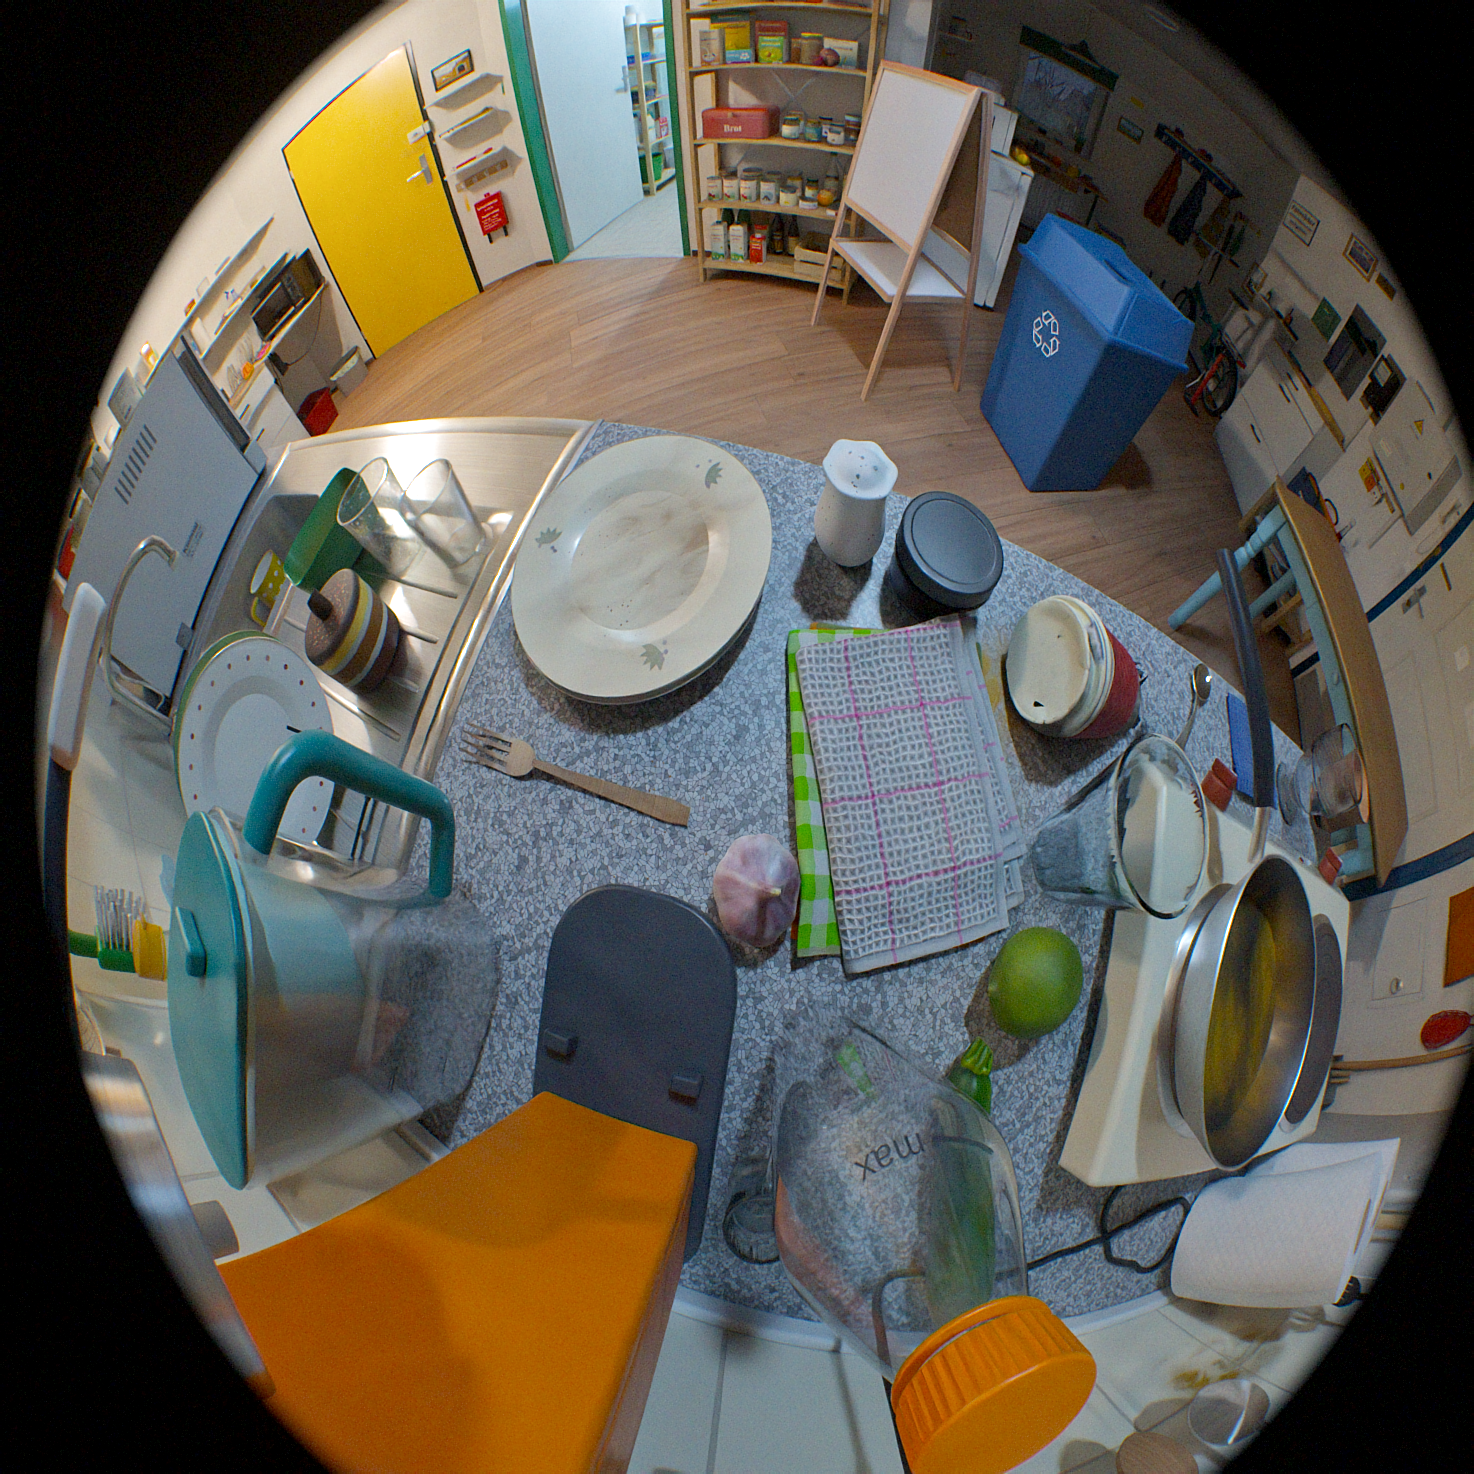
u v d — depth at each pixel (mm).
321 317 1332
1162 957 235
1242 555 948
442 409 1653
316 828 301
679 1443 102
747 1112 272
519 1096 266
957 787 306
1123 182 1509
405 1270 67
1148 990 230
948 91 571
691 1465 89
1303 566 688
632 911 281
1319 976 207
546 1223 129
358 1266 54
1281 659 1420
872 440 1538
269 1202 75
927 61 764
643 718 335
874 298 1831
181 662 359
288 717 268
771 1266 241
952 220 1049
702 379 1617
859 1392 161
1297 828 318
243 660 209
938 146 740
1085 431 1211
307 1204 102
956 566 312
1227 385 1757
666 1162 211
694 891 307
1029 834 318
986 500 1487
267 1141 77
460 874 304
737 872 271
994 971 270
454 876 303
